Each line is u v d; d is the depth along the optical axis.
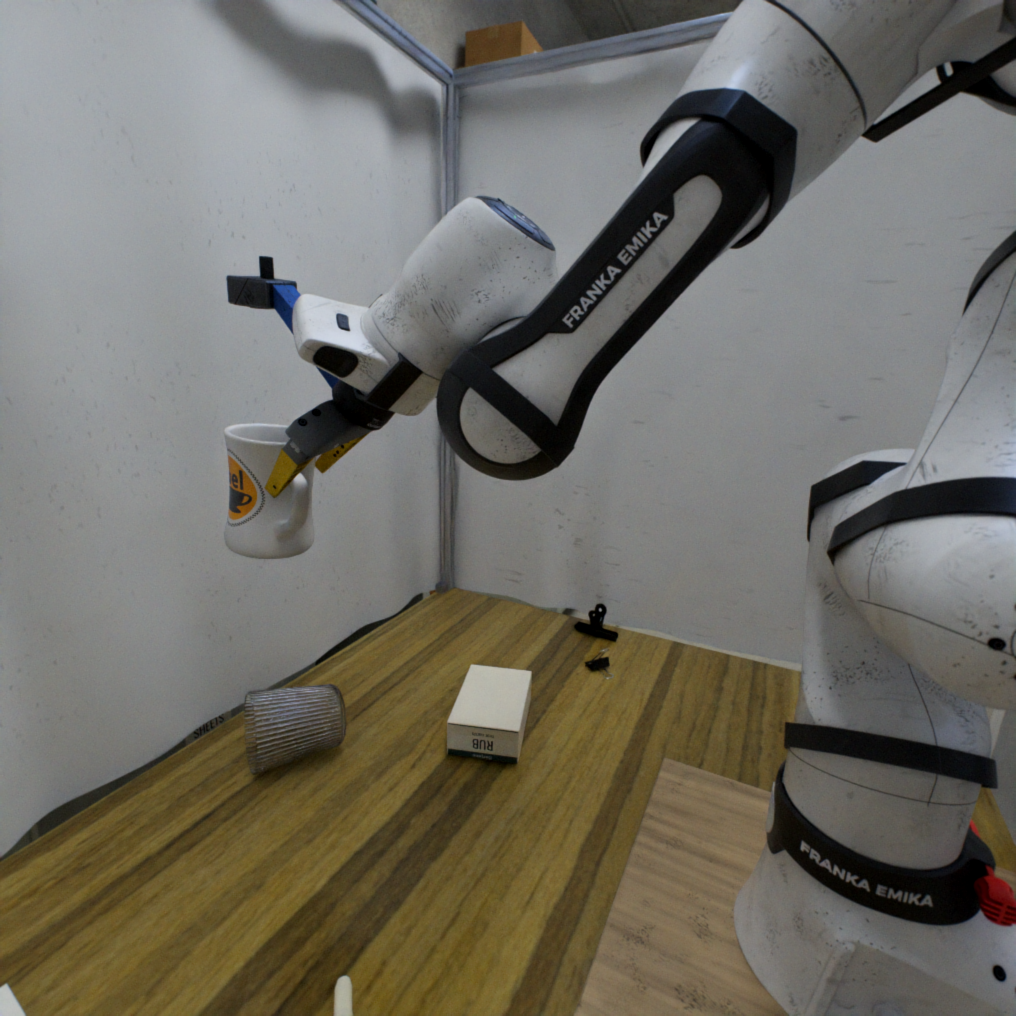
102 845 0.532
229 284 0.487
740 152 0.310
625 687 0.820
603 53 0.793
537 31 2.805
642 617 0.995
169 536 0.630
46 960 0.432
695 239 0.326
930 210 0.705
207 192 0.599
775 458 0.843
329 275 0.783
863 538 0.323
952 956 0.356
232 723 0.710
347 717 0.730
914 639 0.272
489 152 0.926
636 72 0.810
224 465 0.668
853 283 0.757
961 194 0.686
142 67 0.530
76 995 0.410
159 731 0.645
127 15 0.514
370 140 0.800
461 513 1.099
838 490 0.381
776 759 0.682
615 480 0.951
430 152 0.921
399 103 0.853
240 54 0.616
